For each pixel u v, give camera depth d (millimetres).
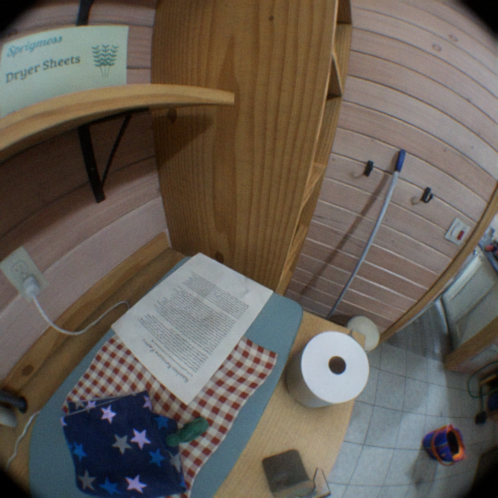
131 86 109
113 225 397
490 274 818
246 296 385
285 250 410
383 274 895
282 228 381
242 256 488
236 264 519
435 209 574
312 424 254
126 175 378
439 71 240
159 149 408
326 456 198
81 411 154
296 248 773
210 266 441
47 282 255
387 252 819
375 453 581
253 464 194
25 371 177
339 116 597
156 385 231
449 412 599
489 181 330
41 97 72
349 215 830
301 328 423
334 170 747
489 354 558
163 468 123
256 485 160
